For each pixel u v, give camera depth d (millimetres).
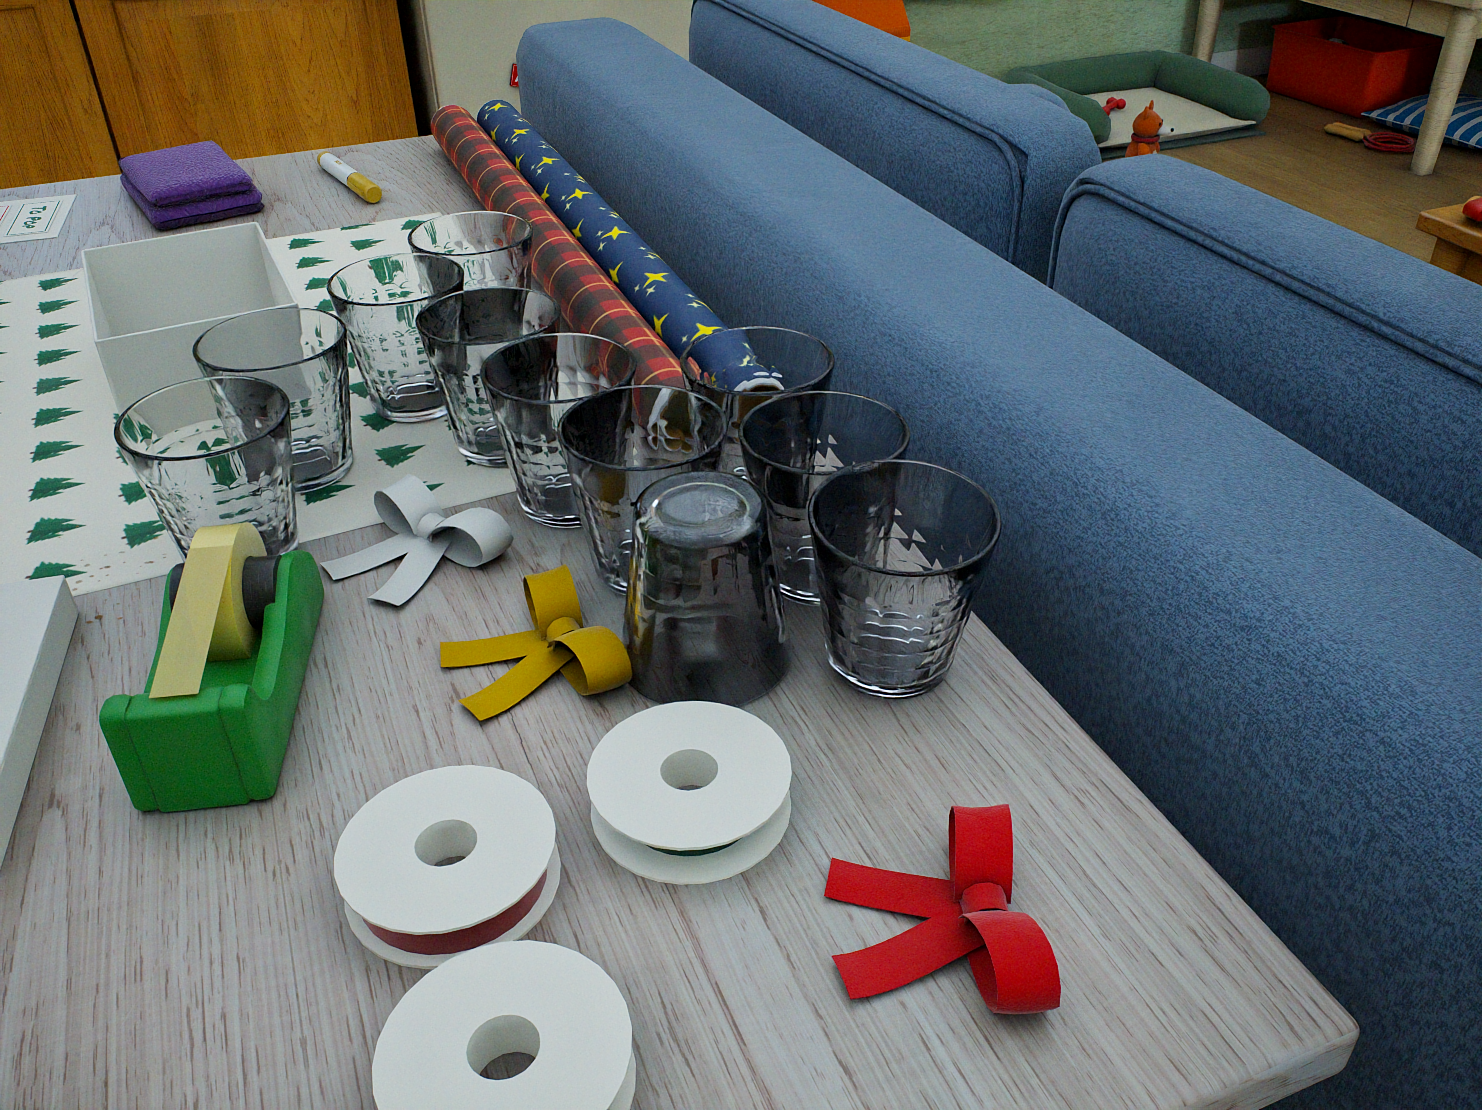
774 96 1284
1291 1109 535
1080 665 610
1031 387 674
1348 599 514
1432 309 659
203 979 452
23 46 2375
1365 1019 479
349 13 2561
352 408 816
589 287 868
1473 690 466
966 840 471
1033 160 949
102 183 1212
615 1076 395
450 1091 391
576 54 1329
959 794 522
